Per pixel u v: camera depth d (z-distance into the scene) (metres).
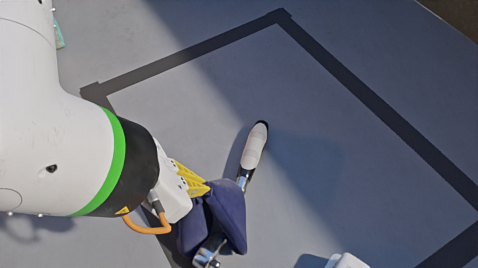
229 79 0.824
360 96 0.791
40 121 0.272
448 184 0.672
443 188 0.668
